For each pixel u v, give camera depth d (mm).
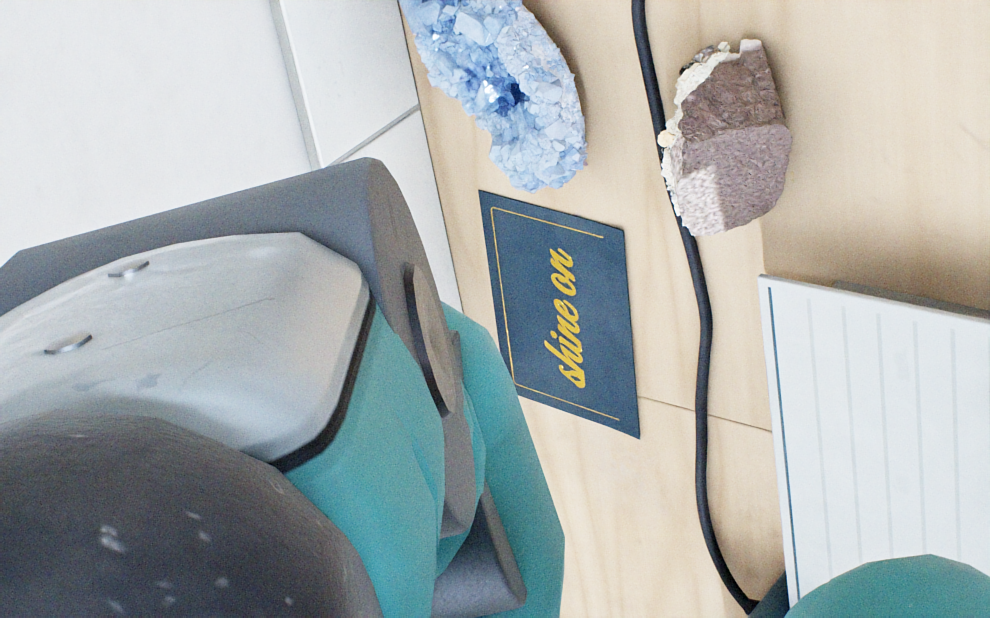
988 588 148
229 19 723
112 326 73
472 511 98
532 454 123
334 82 773
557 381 872
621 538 910
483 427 115
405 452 76
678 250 772
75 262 93
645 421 848
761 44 674
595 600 954
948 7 622
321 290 79
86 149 675
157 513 56
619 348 829
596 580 944
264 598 56
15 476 56
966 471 684
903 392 682
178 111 711
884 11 640
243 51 734
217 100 727
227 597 54
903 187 676
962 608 143
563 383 870
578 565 947
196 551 55
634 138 752
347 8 770
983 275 675
